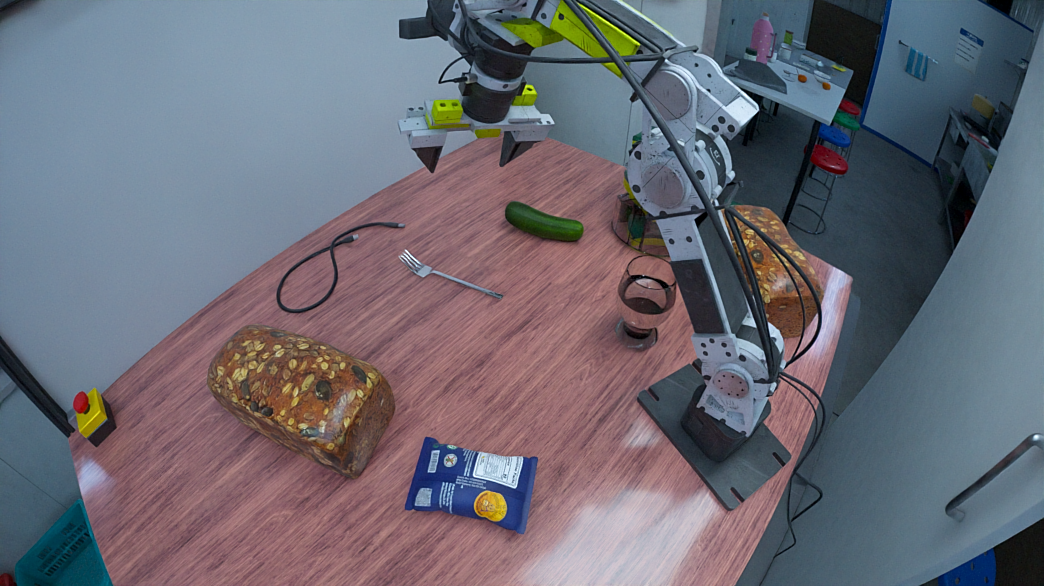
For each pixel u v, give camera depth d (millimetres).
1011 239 523
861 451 1022
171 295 668
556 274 806
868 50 4039
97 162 445
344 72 768
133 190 526
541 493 535
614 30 340
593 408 621
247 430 572
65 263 448
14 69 245
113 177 483
